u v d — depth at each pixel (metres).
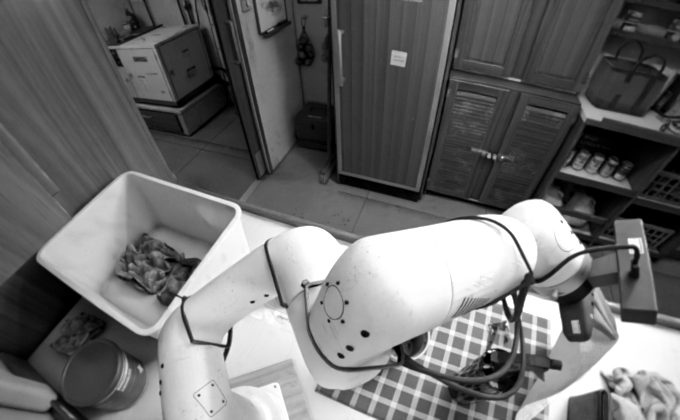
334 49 1.442
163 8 2.582
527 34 1.217
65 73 0.518
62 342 0.543
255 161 2.134
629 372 0.463
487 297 0.210
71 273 0.579
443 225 0.227
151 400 0.495
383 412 0.479
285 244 0.292
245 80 1.743
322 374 0.217
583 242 1.716
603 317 0.317
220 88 2.985
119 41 2.379
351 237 0.735
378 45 1.346
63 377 0.421
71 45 0.512
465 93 1.456
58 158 0.550
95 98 0.596
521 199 1.758
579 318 0.282
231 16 1.453
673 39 1.096
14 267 0.238
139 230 0.752
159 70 2.312
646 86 1.093
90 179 0.634
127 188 0.694
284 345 0.577
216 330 0.332
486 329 0.570
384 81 1.473
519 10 1.154
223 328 0.339
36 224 0.253
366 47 1.376
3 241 0.226
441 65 1.298
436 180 1.936
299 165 2.374
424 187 2.143
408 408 0.480
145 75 2.420
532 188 1.669
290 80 2.211
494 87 1.364
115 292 0.659
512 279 0.217
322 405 0.494
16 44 0.423
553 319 0.570
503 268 0.210
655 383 0.434
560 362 0.304
